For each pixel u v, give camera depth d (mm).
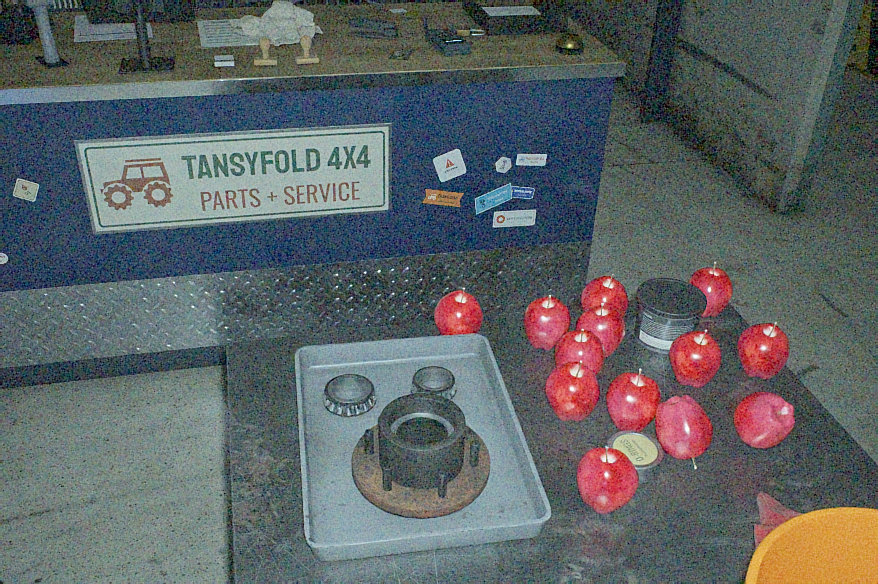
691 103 4427
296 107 2344
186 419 2545
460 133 2496
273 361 1391
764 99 3809
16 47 2405
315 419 1273
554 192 2675
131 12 2266
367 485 1102
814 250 3541
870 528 789
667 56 4505
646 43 4848
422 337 1392
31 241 2375
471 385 1352
